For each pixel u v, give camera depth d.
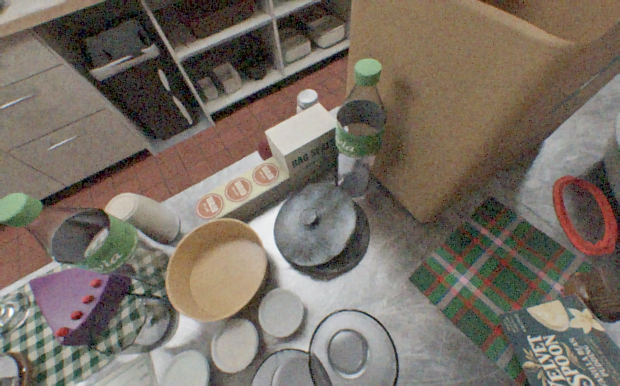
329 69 2.060
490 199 0.440
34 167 1.392
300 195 0.446
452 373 0.331
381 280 0.394
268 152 0.481
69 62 1.215
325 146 0.437
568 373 0.263
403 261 0.405
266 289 0.403
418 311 0.369
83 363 0.374
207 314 0.377
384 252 0.415
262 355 0.360
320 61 2.044
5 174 1.341
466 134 0.261
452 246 0.407
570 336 0.275
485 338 0.344
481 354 0.338
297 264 0.383
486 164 0.316
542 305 0.307
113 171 1.733
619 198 0.392
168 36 1.530
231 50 2.106
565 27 0.397
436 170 0.328
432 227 0.428
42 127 1.281
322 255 0.371
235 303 0.389
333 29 1.889
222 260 0.424
